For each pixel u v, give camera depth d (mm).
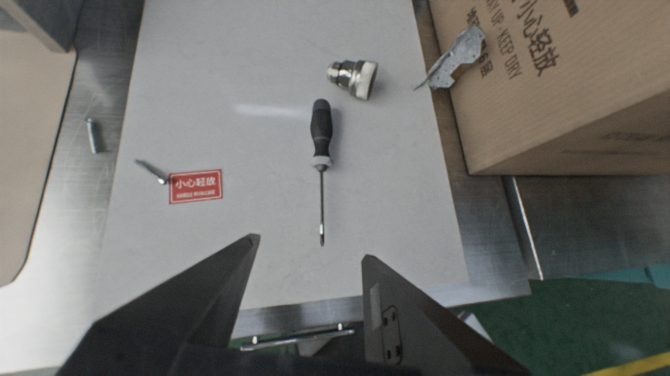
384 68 418
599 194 461
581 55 248
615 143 302
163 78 325
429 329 79
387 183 358
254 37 375
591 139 284
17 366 222
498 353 69
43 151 272
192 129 315
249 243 121
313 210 322
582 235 423
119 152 288
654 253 451
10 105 277
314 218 319
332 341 724
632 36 212
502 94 335
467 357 63
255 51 369
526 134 304
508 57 325
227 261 92
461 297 338
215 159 311
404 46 443
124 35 332
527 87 301
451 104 434
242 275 105
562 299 1151
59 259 250
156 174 284
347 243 320
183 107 320
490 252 369
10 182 257
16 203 253
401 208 352
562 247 406
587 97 243
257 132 334
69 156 278
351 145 362
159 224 277
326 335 364
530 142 299
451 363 67
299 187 326
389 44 436
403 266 328
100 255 259
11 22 303
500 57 337
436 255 344
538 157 334
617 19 221
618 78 221
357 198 340
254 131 333
